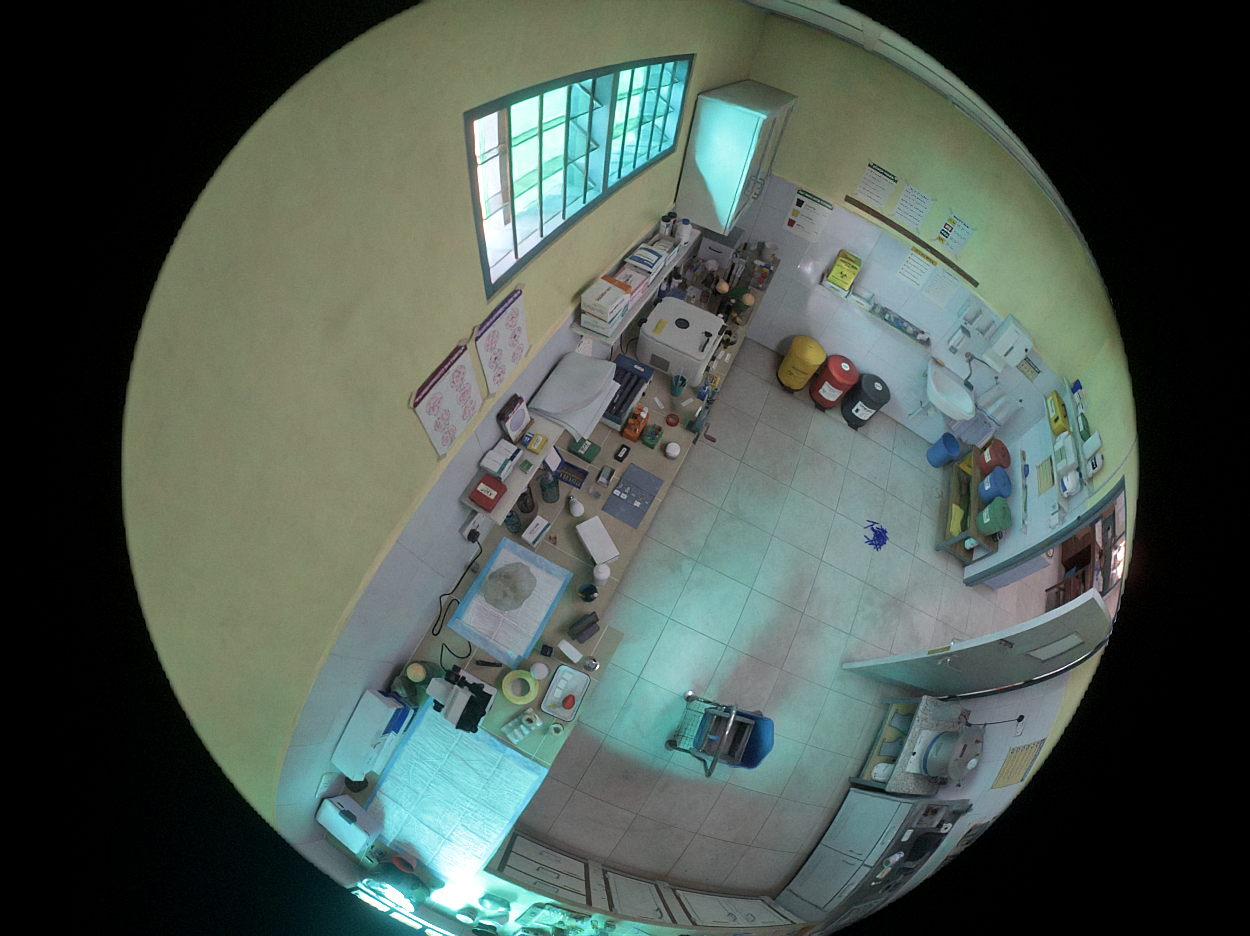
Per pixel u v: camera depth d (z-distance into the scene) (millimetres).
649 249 1667
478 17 360
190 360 324
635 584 2648
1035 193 1095
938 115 1258
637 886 1590
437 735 1396
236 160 190
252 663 618
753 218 2688
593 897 1291
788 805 2059
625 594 2614
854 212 2250
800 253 2736
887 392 3060
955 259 2056
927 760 1622
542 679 1565
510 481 1443
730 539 2838
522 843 1688
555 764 2109
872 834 1466
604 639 1664
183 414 342
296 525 705
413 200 614
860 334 3012
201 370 356
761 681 2443
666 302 2183
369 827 1017
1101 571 2202
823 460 3189
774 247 2775
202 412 386
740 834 1958
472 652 1575
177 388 312
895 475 3217
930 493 3186
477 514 1541
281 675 742
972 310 2240
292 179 347
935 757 1568
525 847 1650
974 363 2548
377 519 1003
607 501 1918
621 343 2174
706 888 1734
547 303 1350
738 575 2736
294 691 807
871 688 2446
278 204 353
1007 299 1974
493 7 353
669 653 2480
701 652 2499
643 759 2175
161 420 289
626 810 2015
